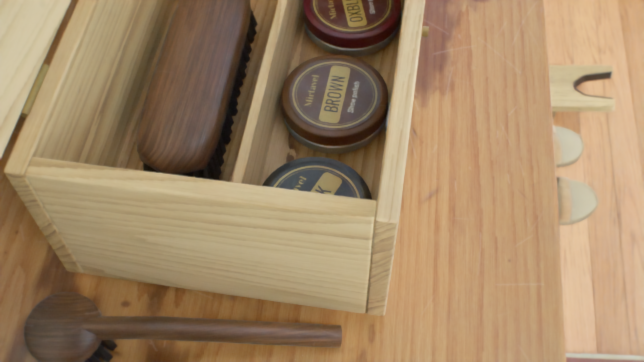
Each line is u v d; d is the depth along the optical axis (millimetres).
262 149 487
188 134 464
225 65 492
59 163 379
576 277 1391
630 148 1535
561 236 1434
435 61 560
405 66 409
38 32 405
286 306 463
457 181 507
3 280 472
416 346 449
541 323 456
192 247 415
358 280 418
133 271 454
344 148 500
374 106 500
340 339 440
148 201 379
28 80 398
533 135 526
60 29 579
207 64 490
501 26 577
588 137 1550
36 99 399
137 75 520
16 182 384
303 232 382
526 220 492
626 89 1613
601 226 1445
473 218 493
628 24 1709
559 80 1548
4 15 378
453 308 462
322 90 507
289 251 401
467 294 466
